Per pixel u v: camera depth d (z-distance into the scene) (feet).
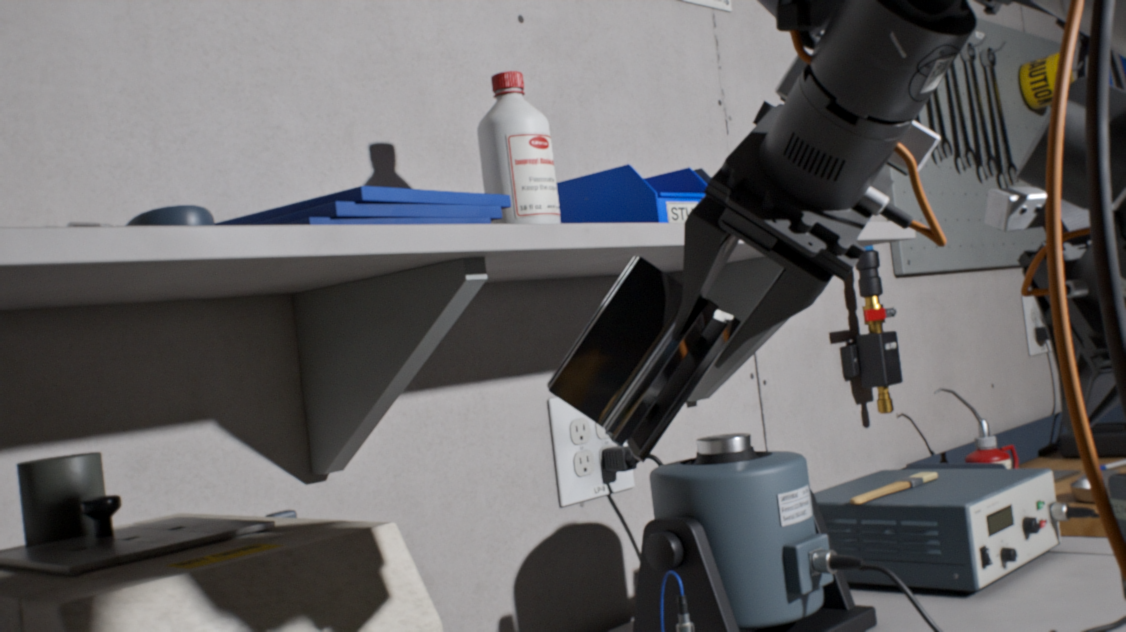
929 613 4.106
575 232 3.148
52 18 3.144
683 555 3.644
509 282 4.310
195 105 3.434
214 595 1.967
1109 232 1.120
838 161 1.704
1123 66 9.581
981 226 7.314
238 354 3.452
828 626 3.835
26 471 2.530
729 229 1.772
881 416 6.263
